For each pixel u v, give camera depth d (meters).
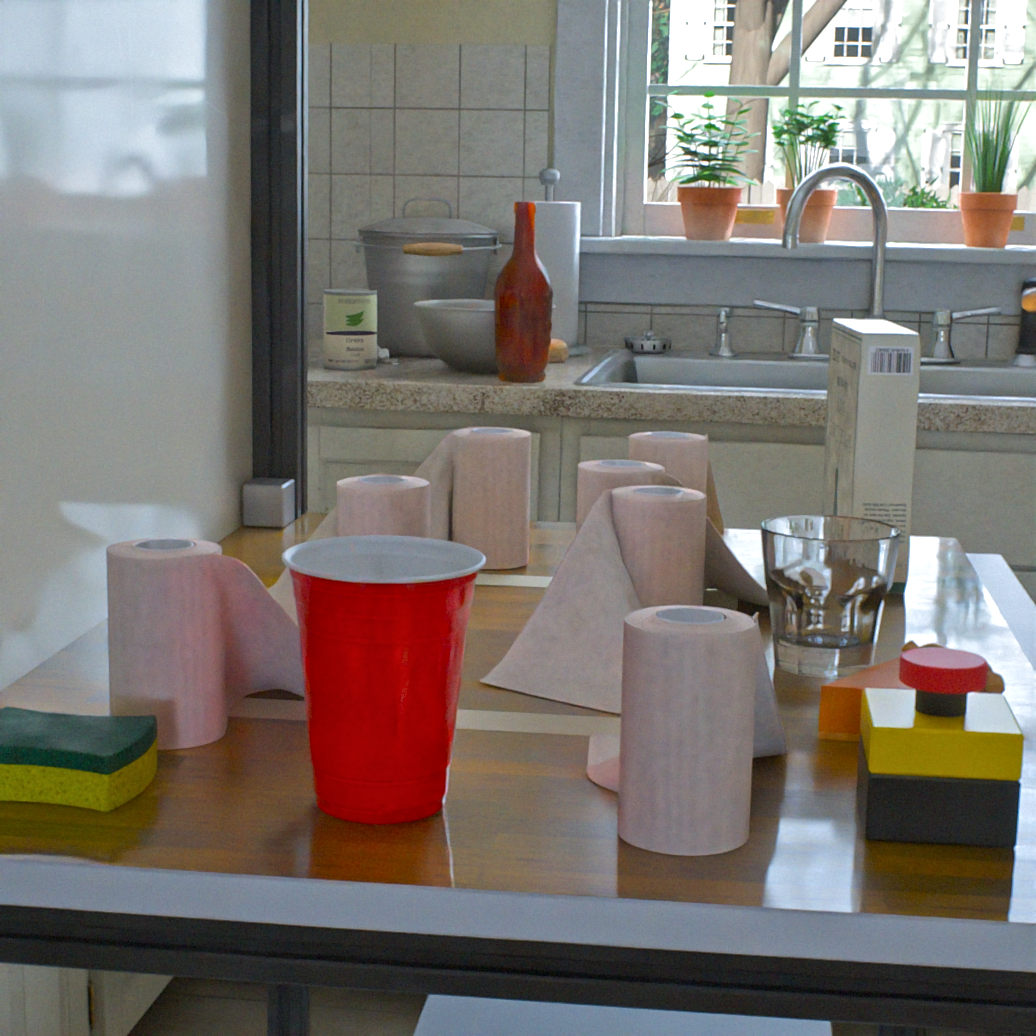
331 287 3.128
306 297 1.602
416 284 2.816
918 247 2.913
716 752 0.816
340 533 1.180
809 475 2.452
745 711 0.823
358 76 3.060
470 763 0.948
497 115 3.036
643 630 0.815
